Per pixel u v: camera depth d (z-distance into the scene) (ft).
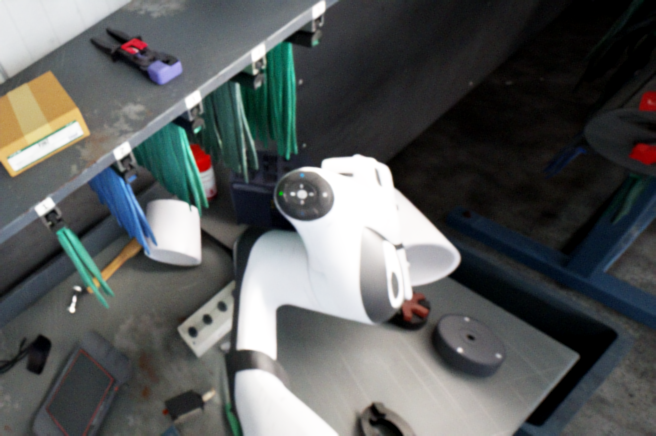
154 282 2.887
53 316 3.006
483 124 5.458
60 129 1.538
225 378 2.268
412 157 5.504
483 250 4.364
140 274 2.981
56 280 3.164
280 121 2.273
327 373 2.104
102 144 1.515
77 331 2.839
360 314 1.339
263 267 1.602
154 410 2.289
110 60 2.017
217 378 2.284
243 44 1.648
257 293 1.578
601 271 3.713
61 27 2.394
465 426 1.773
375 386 1.990
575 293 3.813
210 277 2.749
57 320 2.967
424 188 5.121
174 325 2.602
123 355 2.506
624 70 2.928
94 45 2.235
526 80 5.703
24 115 1.630
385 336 2.124
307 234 1.451
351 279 1.349
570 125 4.996
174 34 1.955
